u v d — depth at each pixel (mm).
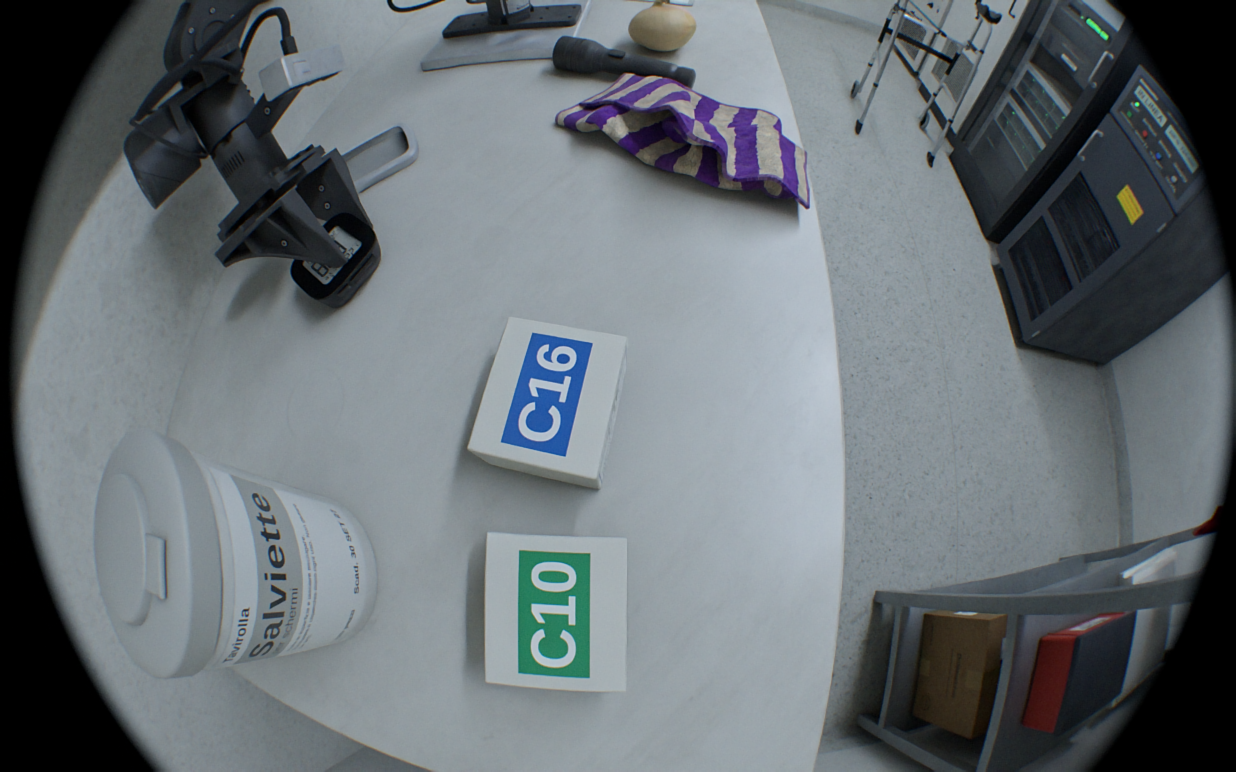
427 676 219
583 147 387
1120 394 1085
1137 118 448
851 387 1231
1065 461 1105
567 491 270
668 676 225
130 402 224
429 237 347
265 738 314
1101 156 681
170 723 162
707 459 277
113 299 193
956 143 1598
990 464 1123
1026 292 1294
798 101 1792
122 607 69
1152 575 382
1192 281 513
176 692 196
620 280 328
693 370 300
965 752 525
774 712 212
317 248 283
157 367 262
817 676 220
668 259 335
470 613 238
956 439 1161
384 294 325
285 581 149
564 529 260
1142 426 915
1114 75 492
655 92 359
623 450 280
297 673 208
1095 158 713
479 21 475
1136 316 829
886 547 1046
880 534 1062
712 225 349
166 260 257
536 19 467
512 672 188
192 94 158
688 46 475
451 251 340
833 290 1362
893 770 567
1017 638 451
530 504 266
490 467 275
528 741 205
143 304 235
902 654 806
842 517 261
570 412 242
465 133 401
